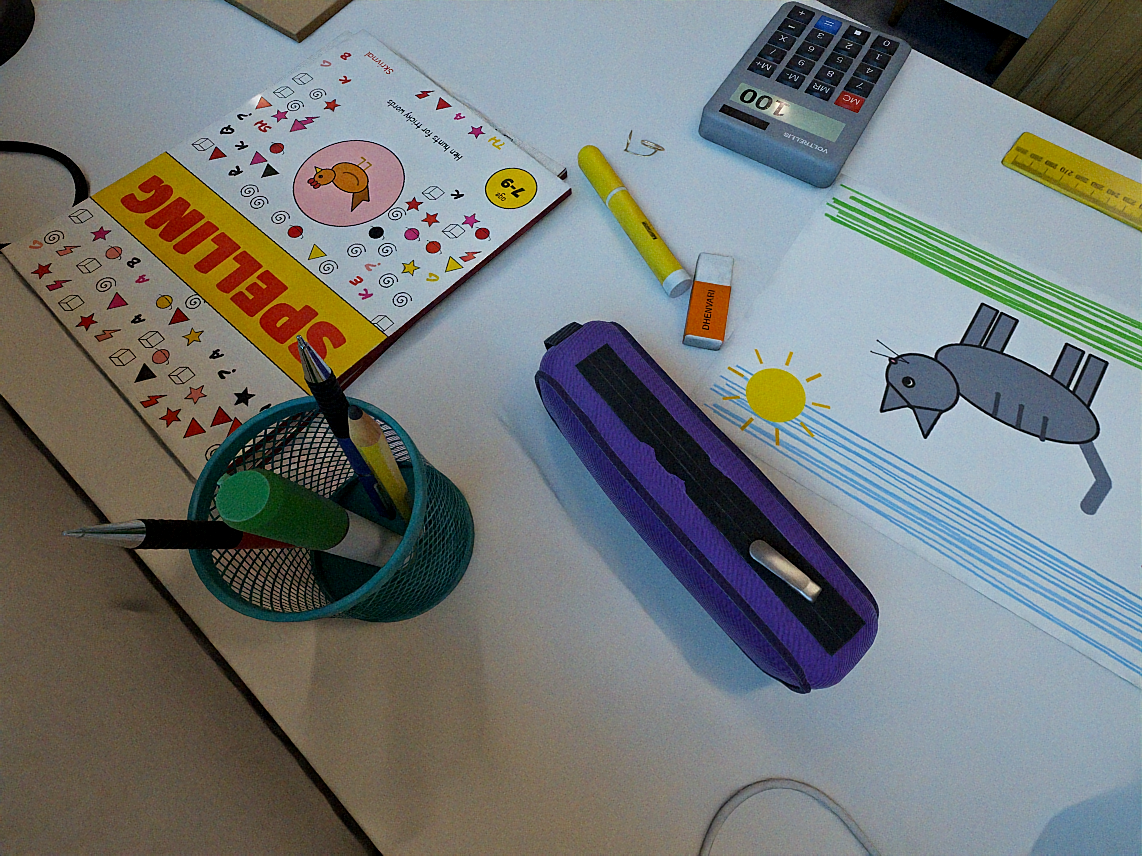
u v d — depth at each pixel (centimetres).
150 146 37.5
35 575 25.4
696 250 34.2
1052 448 29.3
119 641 26.0
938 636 26.1
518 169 34.9
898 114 38.0
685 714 25.0
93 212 33.9
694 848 23.3
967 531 27.8
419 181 34.7
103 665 24.0
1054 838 23.4
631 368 25.4
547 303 32.9
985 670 25.6
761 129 35.0
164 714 24.3
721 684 25.5
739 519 22.6
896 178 36.0
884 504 28.3
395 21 41.8
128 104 38.8
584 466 29.3
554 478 29.0
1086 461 29.1
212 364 30.2
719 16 41.7
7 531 26.5
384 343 30.8
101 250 32.9
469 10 42.2
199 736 24.9
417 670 25.8
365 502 28.4
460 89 39.3
